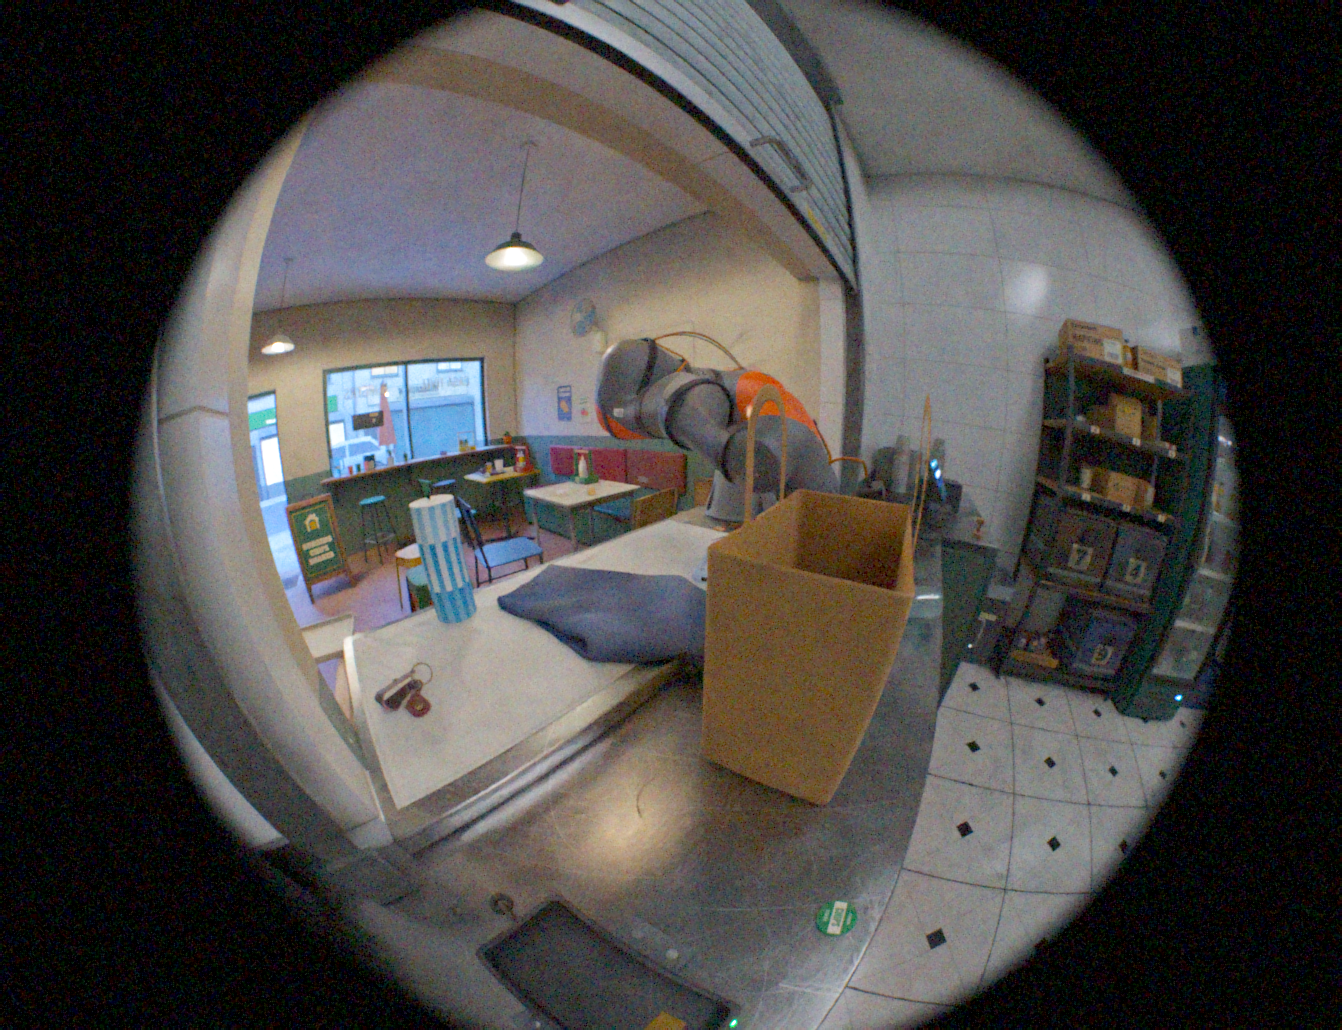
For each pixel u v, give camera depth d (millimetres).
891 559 403
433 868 161
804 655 233
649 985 97
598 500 2246
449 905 132
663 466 3022
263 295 1223
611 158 1409
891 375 1796
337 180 694
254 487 160
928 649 473
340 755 171
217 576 84
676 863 214
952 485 1200
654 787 296
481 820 229
